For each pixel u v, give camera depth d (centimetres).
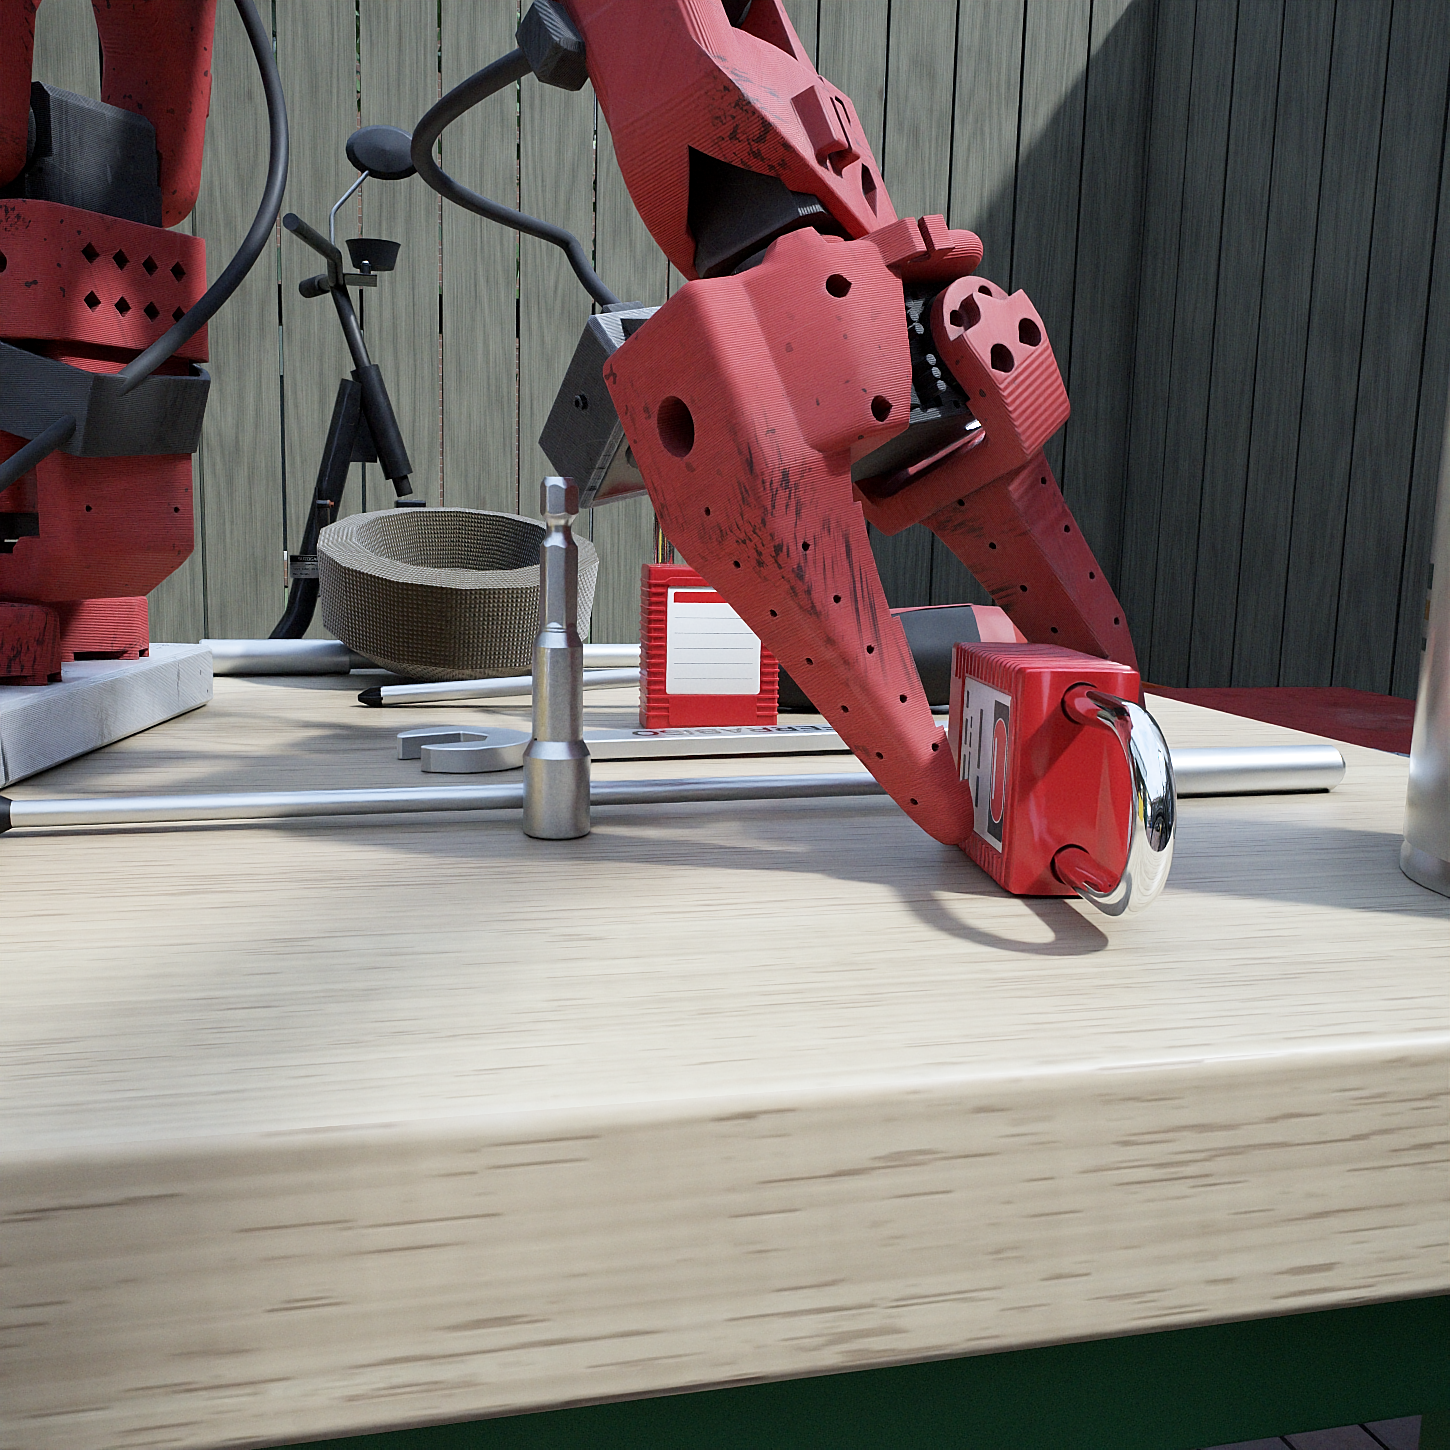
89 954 19.0
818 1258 15.7
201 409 33.4
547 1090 15.0
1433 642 24.3
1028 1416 21.8
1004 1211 16.2
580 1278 15.0
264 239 32.9
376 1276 14.5
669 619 38.8
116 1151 13.7
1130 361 301.1
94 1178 13.6
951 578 298.7
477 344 268.2
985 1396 21.5
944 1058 16.1
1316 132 241.6
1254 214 258.7
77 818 25.4
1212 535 272.8
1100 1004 18.1
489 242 265.9
